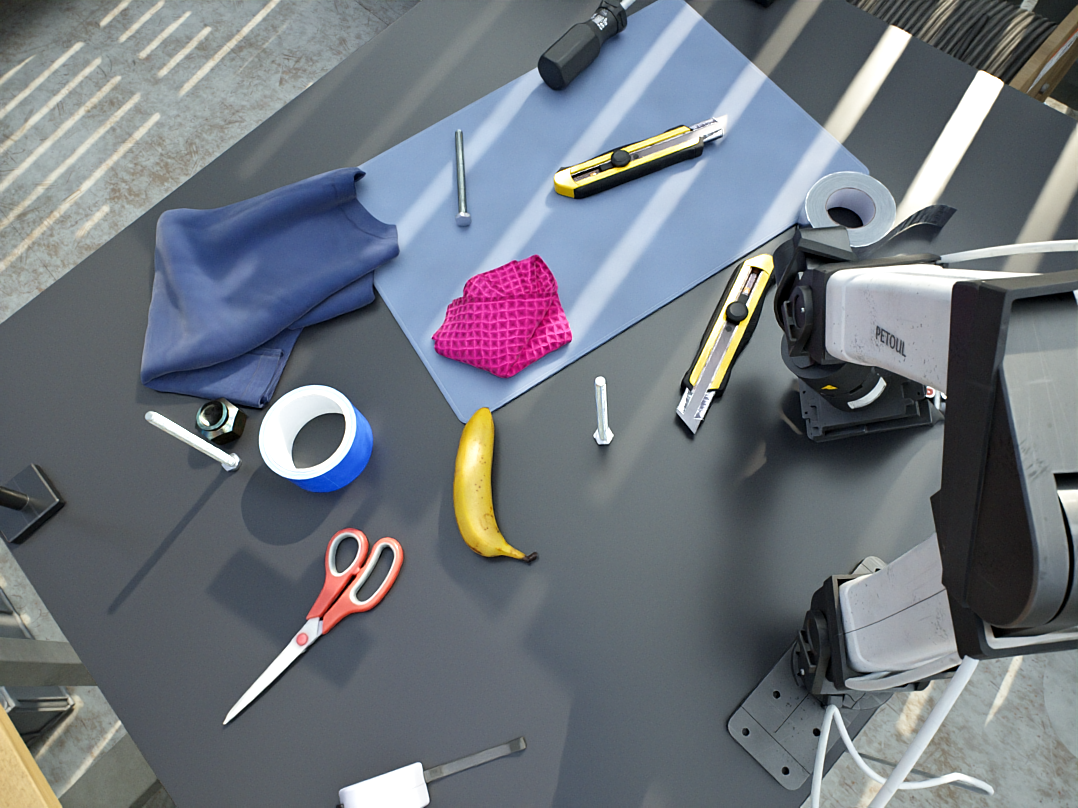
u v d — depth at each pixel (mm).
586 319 723
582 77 848
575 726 585
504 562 642
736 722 564
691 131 781
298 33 2140
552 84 832
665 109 817
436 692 605
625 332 717
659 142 780
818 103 802
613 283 736
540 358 712
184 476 706
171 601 659
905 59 813
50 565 685
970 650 272
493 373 696
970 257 401
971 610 271
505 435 688
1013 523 229
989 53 1125
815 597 500
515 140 822
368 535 664
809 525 627
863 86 805
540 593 628
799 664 563
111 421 738
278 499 687
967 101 782
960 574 263
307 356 744
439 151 827
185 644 643
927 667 305
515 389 702
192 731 613
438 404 708
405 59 894
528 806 566
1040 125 761
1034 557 219
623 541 638
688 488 650
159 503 698
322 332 753
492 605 628
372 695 610
